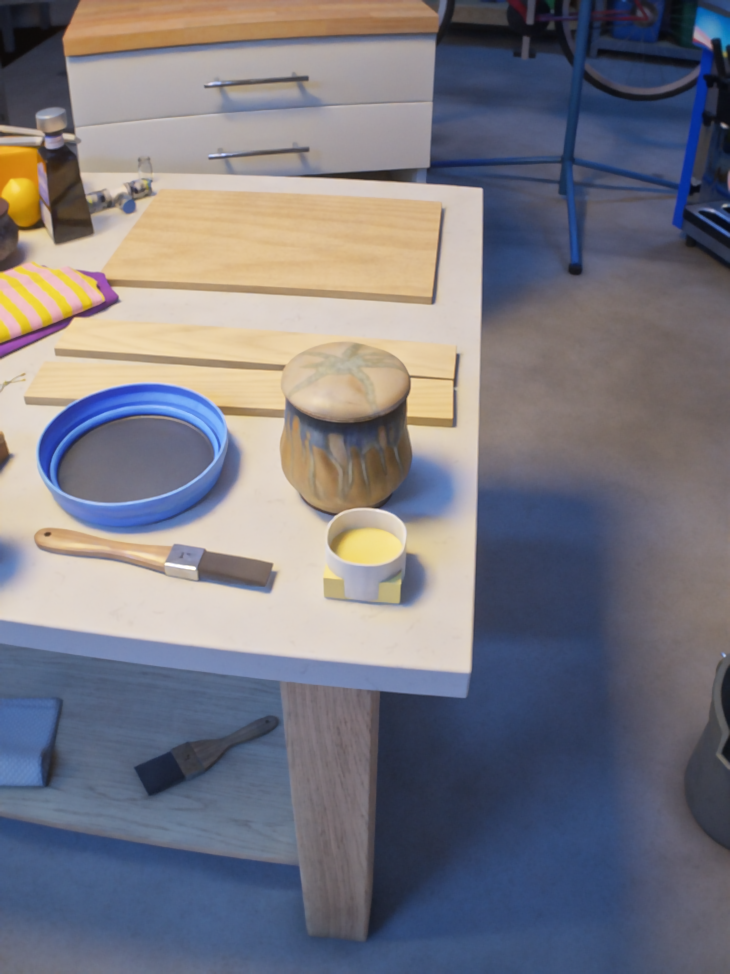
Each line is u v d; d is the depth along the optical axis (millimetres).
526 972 1214
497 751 1522
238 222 1233
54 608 712
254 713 1307
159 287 1110
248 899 1299
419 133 1947
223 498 821
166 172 1884
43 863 1319
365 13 1771
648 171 3575
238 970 1207
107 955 1210
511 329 2572
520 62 4777
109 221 1264
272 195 1305
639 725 1563
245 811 1181
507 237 3030
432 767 1496
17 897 1268
